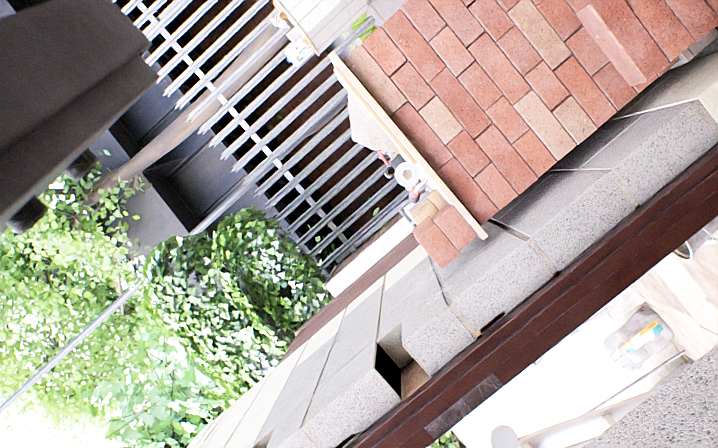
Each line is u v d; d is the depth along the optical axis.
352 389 1.511
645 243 1.377
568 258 1.445
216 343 5.756
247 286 5.324
